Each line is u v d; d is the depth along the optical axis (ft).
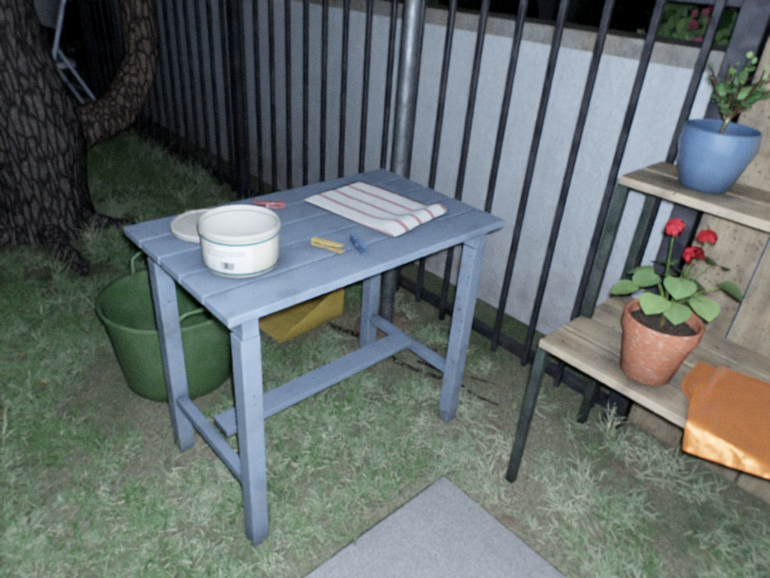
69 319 6.298
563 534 4.362
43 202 7.629
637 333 3.555
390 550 4.094
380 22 7.254
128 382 5.354
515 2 18.134
